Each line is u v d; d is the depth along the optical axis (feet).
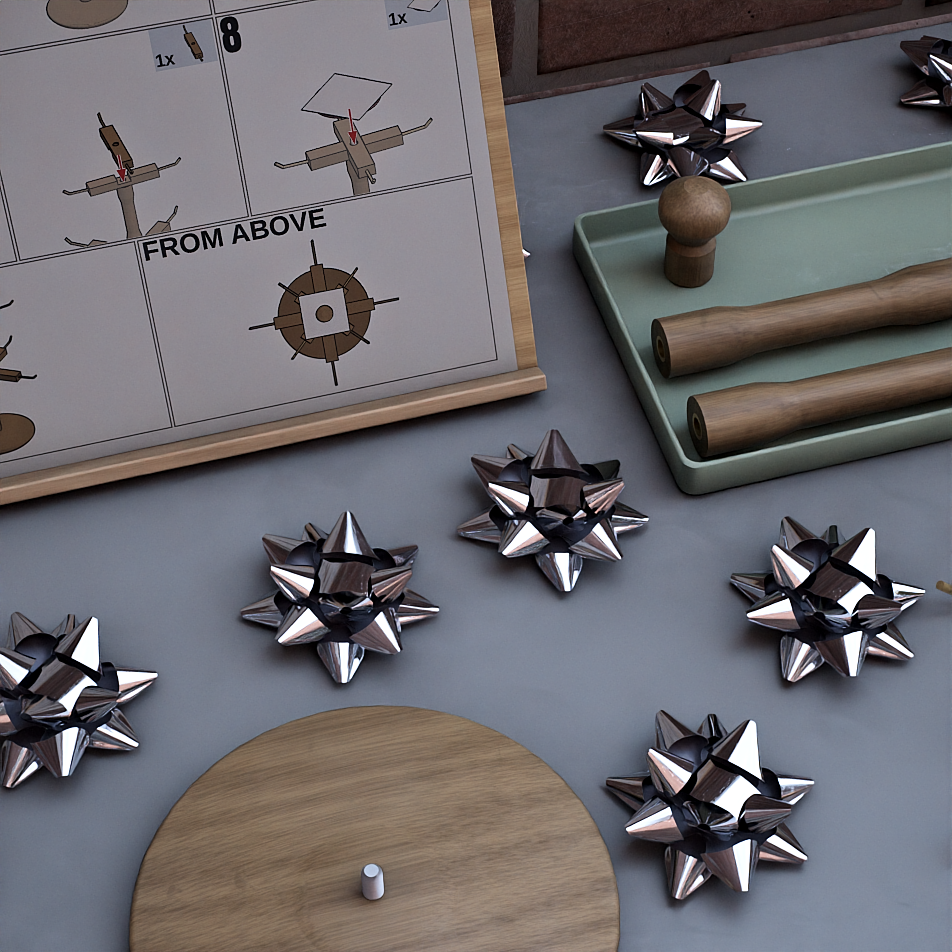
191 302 3.014
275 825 2.620
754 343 3.155
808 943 2.585
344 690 2.834
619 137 3.529
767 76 3.665
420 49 2.965
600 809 2.711
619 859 2.663
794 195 3.428
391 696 2.827
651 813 2.631
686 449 3.095
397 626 2.834
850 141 3.552
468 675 2.848
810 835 2.683
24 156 2.887
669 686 2.834
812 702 2.815
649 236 3.390
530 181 3.493
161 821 2.704
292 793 2.654
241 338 3.051
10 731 2.741
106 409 3.040
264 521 3.025
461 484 3.068
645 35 3.695
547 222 3.429
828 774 2.742
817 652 2.832
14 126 2.870
